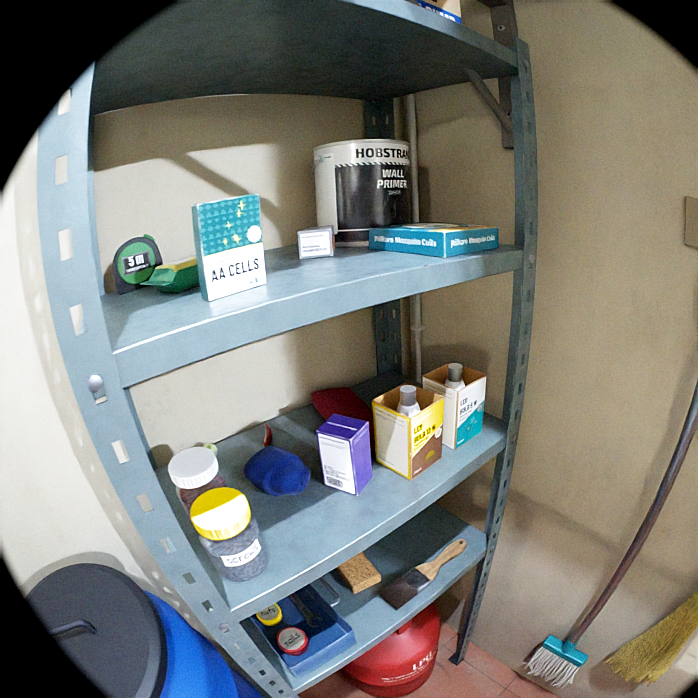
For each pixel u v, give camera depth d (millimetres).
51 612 311
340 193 507
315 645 560
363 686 883
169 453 585
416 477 550
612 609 662
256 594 365
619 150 422
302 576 401
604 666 704
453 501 983
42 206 139
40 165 126
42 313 371
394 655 785
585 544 691
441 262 401
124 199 413
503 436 630
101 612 351
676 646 460
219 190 514
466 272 433
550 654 764
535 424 717
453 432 592
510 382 640
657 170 391
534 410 709
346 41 313
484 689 968
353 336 795
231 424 660
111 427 218
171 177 452
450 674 1043
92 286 184
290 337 695
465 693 962
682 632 449
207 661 416
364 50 346
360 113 625
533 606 864
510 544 867
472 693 959
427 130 666
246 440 640
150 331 241
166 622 418
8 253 299
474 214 667
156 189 443
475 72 421
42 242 148
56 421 422
